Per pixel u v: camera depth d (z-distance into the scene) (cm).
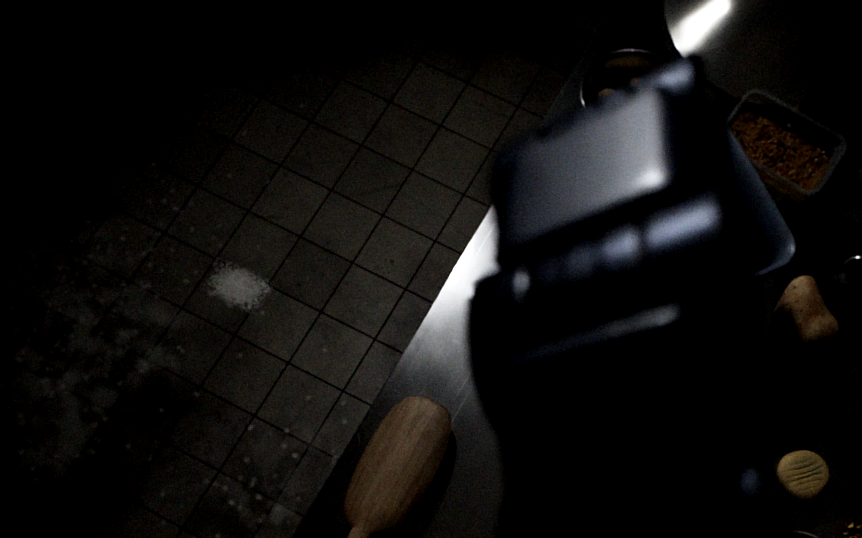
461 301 70.6
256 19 175.3
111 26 173.9
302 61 173.0
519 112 171.2
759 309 10.3
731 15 73.4
